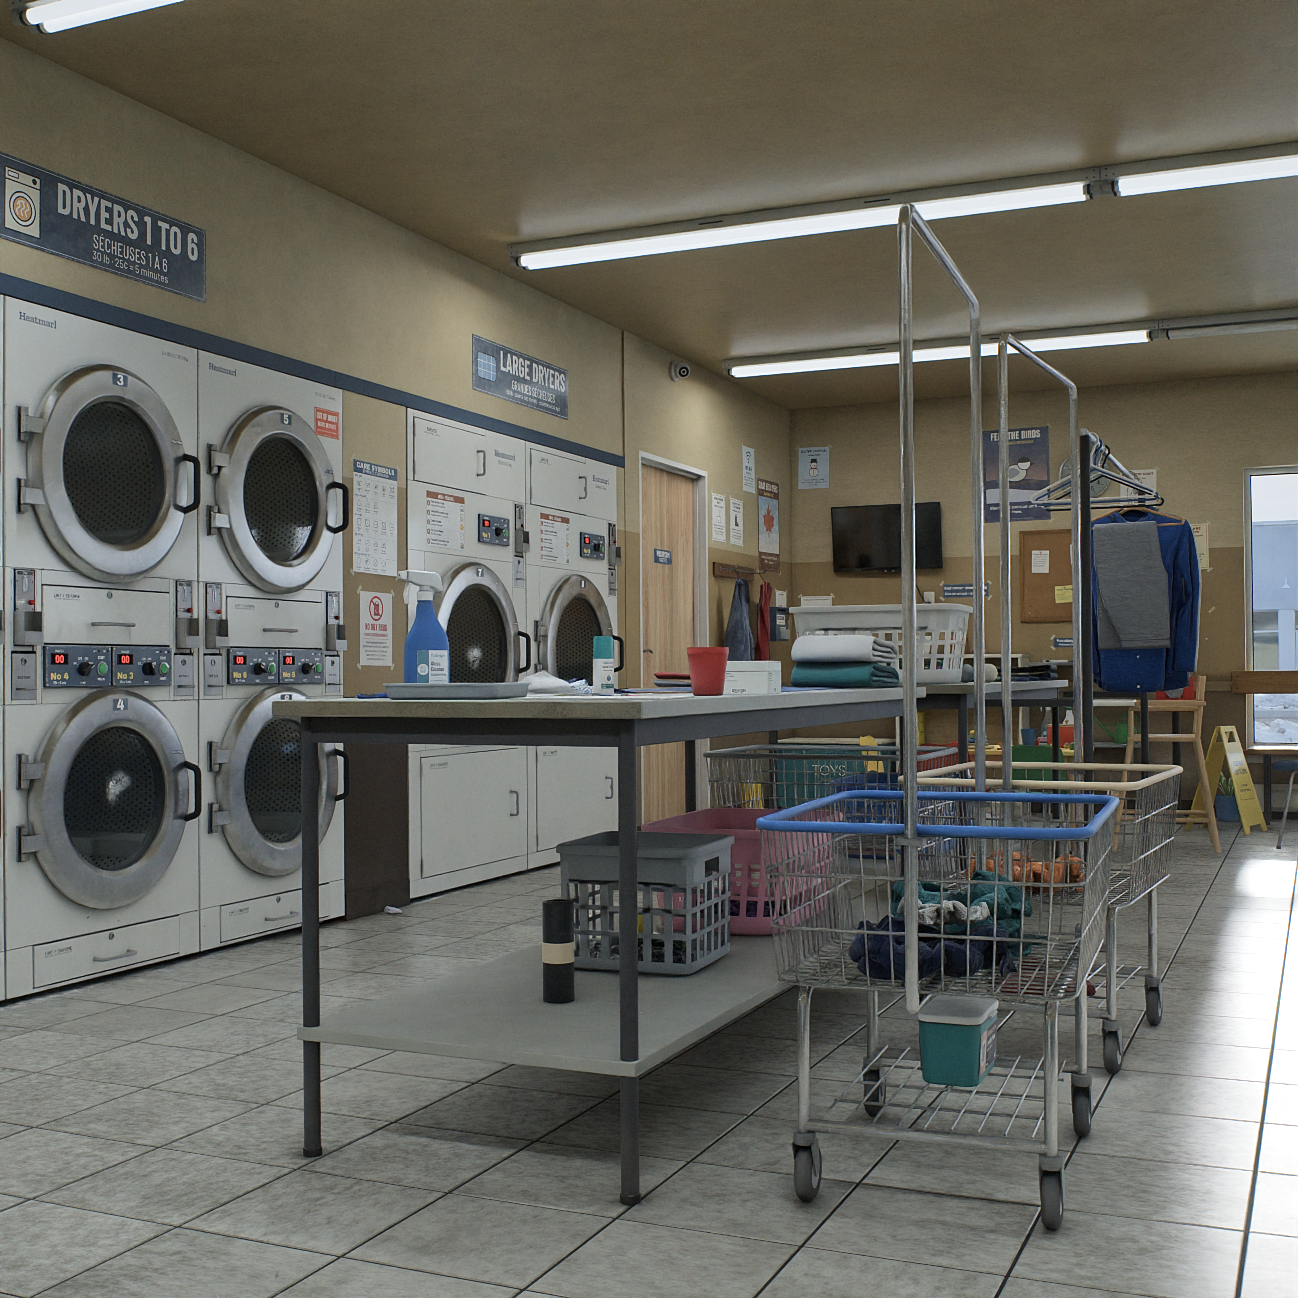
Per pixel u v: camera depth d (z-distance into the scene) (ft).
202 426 16.292
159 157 15.769
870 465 33.515
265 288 17.352
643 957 11.049
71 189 14.632
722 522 30.327
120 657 15.076
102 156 15.023
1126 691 20.451
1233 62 14.649
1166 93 15.454
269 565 17.081
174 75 14.815
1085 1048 9.702
